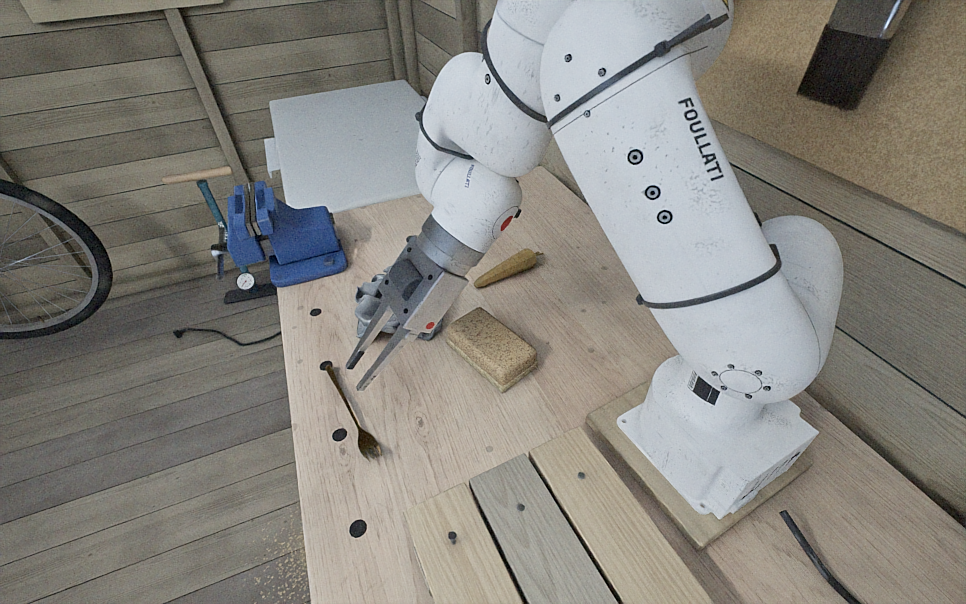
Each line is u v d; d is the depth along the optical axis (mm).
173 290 2226
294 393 611
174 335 1992
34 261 2017
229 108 1935
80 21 1605
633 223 257
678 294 266
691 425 448
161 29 1698
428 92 1990
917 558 434
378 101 1609
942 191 386
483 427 560
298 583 1249
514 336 619
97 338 1998
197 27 1733
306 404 596
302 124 1475
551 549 419
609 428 534
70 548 1343
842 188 522
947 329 465
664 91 221
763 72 502
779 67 484
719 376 287
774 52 484
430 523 440
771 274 242
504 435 550
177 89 1828
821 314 277
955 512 506
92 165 1878
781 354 260
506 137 396
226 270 2327
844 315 560
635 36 218
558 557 413
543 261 802
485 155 419
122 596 1244
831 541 448
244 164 2093
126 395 1757
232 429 1624
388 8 1885
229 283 2248
